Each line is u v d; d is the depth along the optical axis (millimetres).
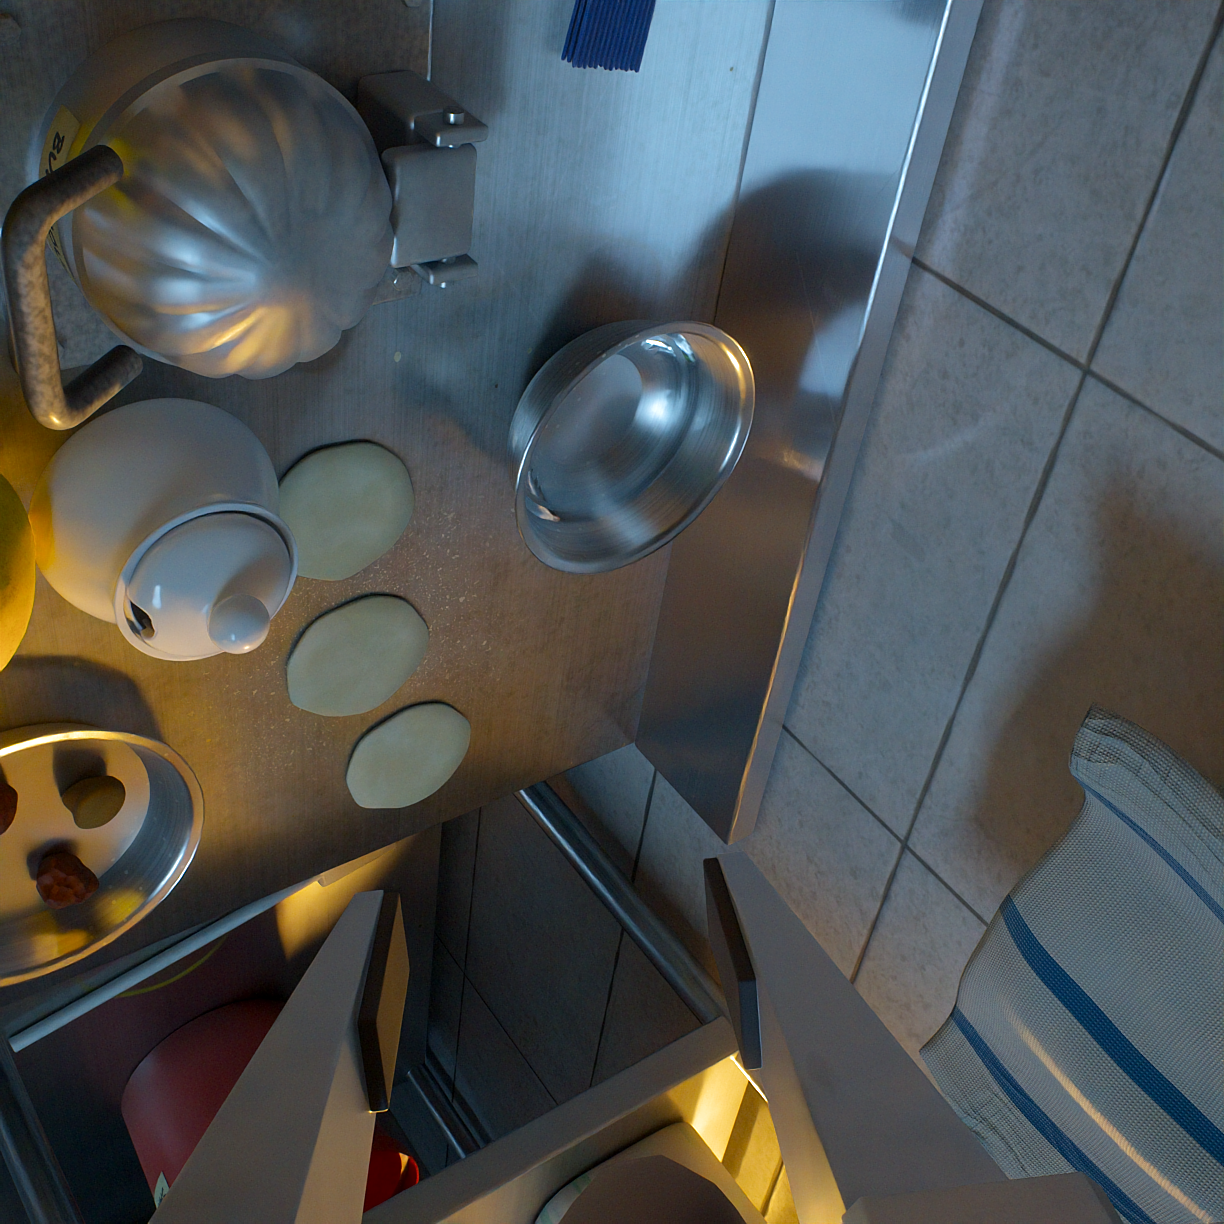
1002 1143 659
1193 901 542
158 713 696
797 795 869
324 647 729
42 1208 815
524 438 667
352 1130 147
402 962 184
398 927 183
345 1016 152
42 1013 1151
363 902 184
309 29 525
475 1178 860
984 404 658
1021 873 730
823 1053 136
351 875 1280
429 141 532
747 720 841
